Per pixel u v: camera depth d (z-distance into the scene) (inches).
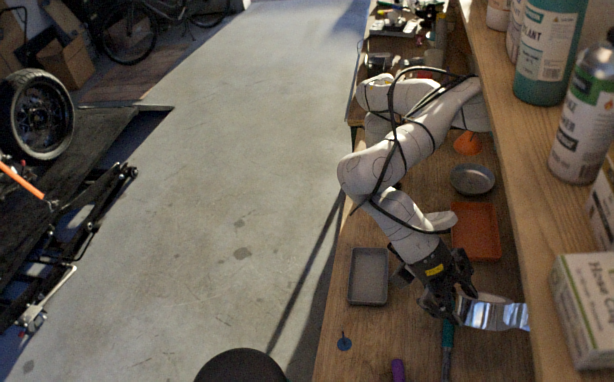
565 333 13.62
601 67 15.07
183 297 85.36
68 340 80.31
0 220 88.91
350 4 196.36
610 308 12.54
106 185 109.81
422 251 26.52
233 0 207.92
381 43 83.74
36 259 92.95
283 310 80.23
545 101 23.40
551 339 13.70
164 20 219.48
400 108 39.59
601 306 12.66
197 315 81.72
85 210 110.30
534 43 21.68
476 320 27.97
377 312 39.58
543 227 17.37
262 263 89.40
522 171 20.07
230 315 80.85
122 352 77.16
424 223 26.72
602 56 14.99
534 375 32.52
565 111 17.58
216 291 85.51
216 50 176.24
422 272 27.22
